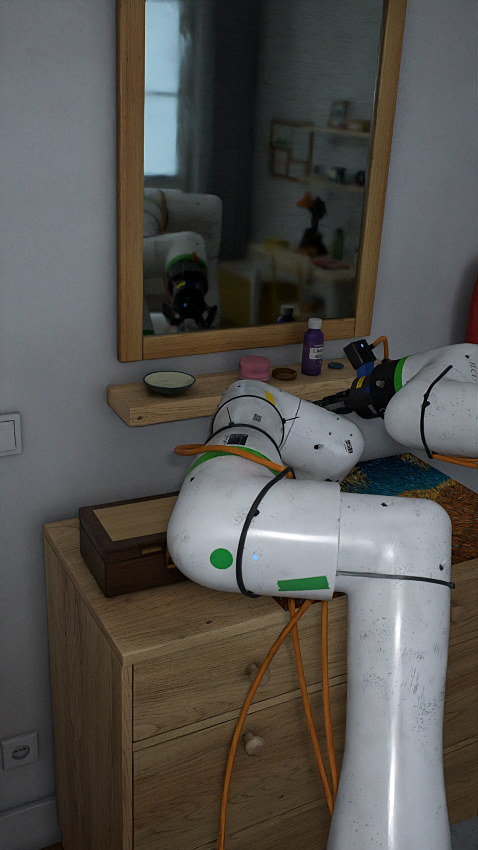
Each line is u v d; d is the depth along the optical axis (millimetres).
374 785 756
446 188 1792
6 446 1512
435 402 1123
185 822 1452
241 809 1511
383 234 1757
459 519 1695
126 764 1334
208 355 1661
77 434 1587
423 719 774
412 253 1812
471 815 1911
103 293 1509
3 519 1578
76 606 1451
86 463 1619
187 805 1438
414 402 1141
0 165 1346
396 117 1667
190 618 1336
